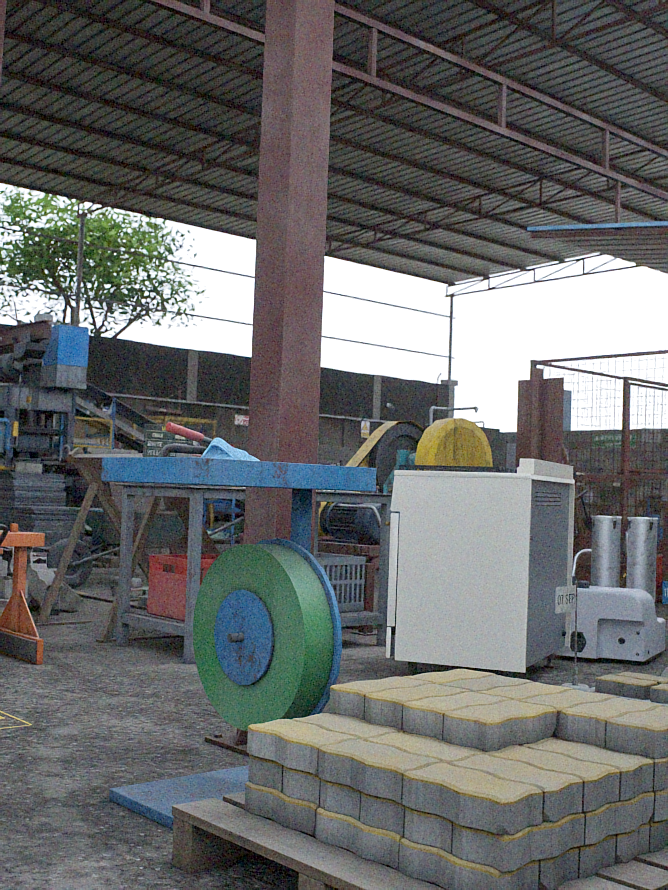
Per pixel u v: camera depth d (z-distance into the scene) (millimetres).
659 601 8753
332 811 2033
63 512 11228
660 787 2037
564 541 5085
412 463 6972
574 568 5954
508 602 4352
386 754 2011
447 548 4470
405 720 2215
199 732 3481
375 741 2116
